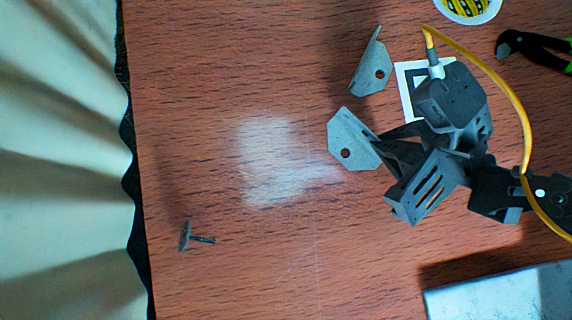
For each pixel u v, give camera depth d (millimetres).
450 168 332
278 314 417
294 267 428
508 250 457
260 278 422
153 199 426
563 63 502
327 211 443
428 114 292
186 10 472
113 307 319
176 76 455
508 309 432
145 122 441
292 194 443
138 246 1090
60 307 249
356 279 432
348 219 444
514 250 457
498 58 501
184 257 418
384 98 477
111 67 440
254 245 428
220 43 469
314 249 434
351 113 427
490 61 502
